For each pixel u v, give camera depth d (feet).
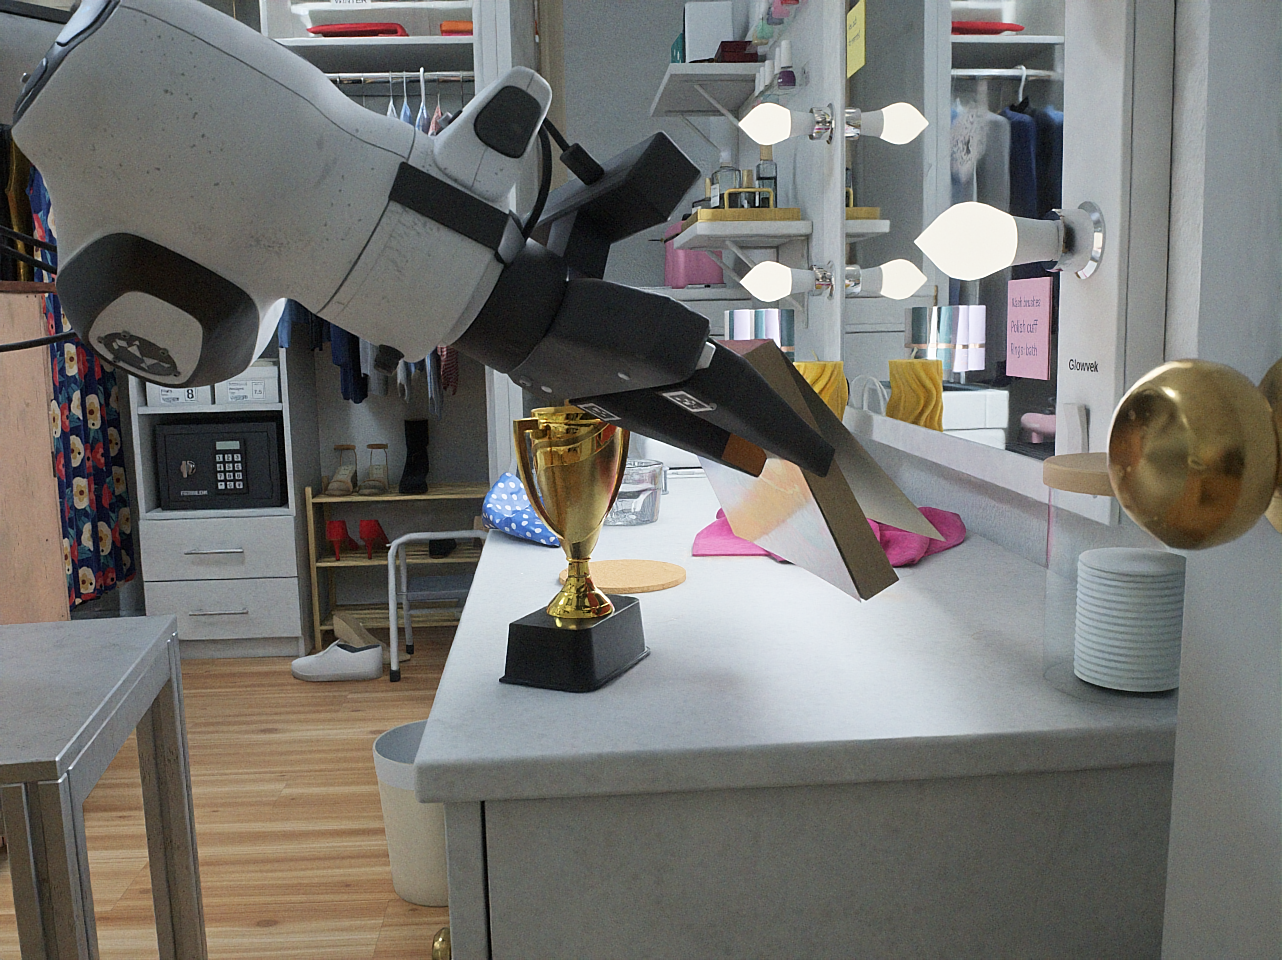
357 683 9.965
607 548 3.278
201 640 10.767
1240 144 1.147
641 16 8.902
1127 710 1.838
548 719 1.865
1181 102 2.258
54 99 1.258
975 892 1.829
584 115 8.981
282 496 10.747
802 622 2.430
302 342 11.070
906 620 2.426
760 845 1.791
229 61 1.307
